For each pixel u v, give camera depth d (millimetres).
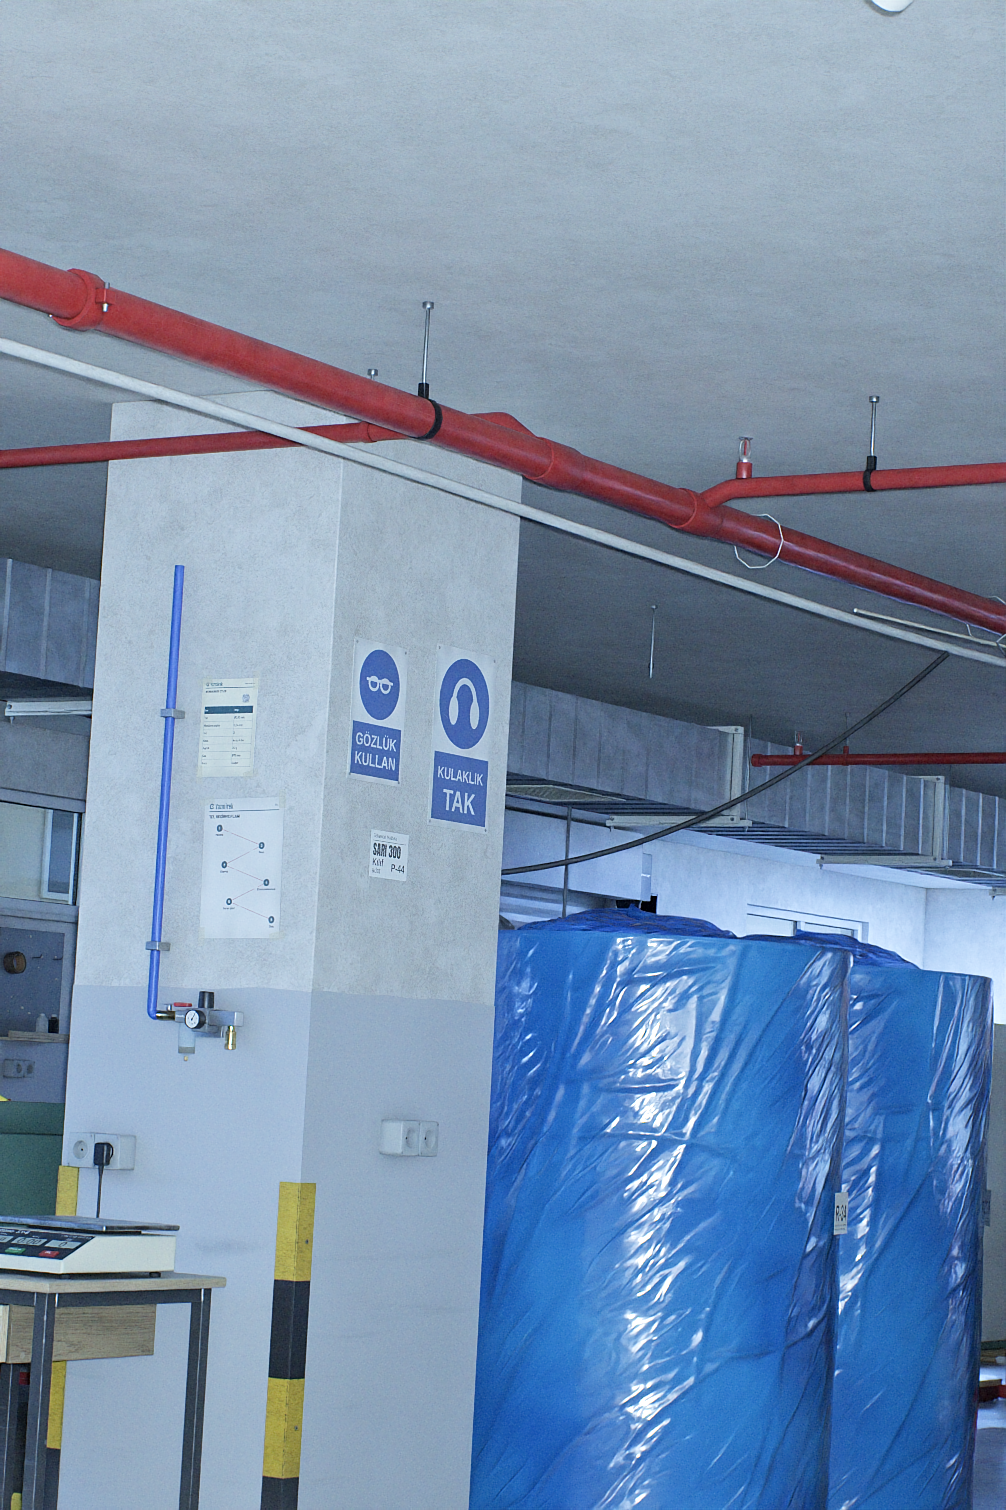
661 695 12409
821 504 8319
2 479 8583
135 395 7430
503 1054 8110
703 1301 7913
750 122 5120
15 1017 14606
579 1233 7938
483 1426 8024
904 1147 9068
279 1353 6983
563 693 11808
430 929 7420
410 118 5195
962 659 10999
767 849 19560
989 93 4912
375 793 7250
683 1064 7952
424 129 5250
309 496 7197
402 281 6248
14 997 14602
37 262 5428
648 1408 7869
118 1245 6745
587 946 8011
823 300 6222
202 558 7336
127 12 4749
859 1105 9041
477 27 4733
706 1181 7939
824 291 6153
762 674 11652
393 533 7316
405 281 6247
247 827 7186
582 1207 7940
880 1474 8972
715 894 19815
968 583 9428
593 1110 7961
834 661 11215
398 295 6360
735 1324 7938
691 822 7996
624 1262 7907
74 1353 6794
